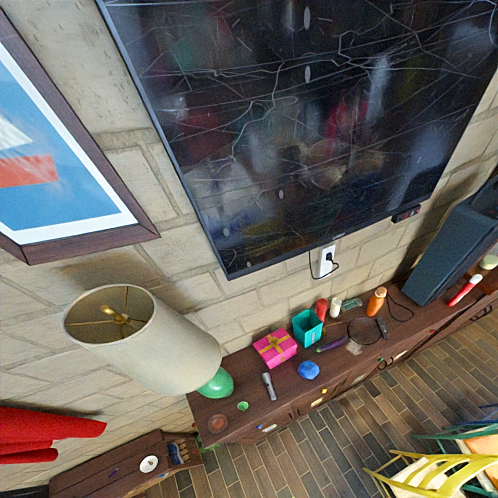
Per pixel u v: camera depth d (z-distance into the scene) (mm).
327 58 330
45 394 636
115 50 281
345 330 951
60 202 345
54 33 261
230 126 328
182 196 406
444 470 786
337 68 342
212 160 345
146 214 402
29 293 426
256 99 321
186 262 498
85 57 277
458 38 400
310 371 774
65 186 335
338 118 388
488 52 445
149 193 383
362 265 864
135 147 340
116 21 240
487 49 440
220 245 448
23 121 286
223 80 296
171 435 1294
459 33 396
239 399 800
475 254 758
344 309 978
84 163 327
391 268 1010
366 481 1438
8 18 242
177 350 416
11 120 283
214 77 291
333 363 873
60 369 586
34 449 680
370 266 898
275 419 1025
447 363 1854
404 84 405
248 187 394
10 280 401
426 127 488
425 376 1799
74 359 578
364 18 322
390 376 1800
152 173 367
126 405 857
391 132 455
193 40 266
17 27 252
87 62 279
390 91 401
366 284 1004
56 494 1030
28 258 375
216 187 372
